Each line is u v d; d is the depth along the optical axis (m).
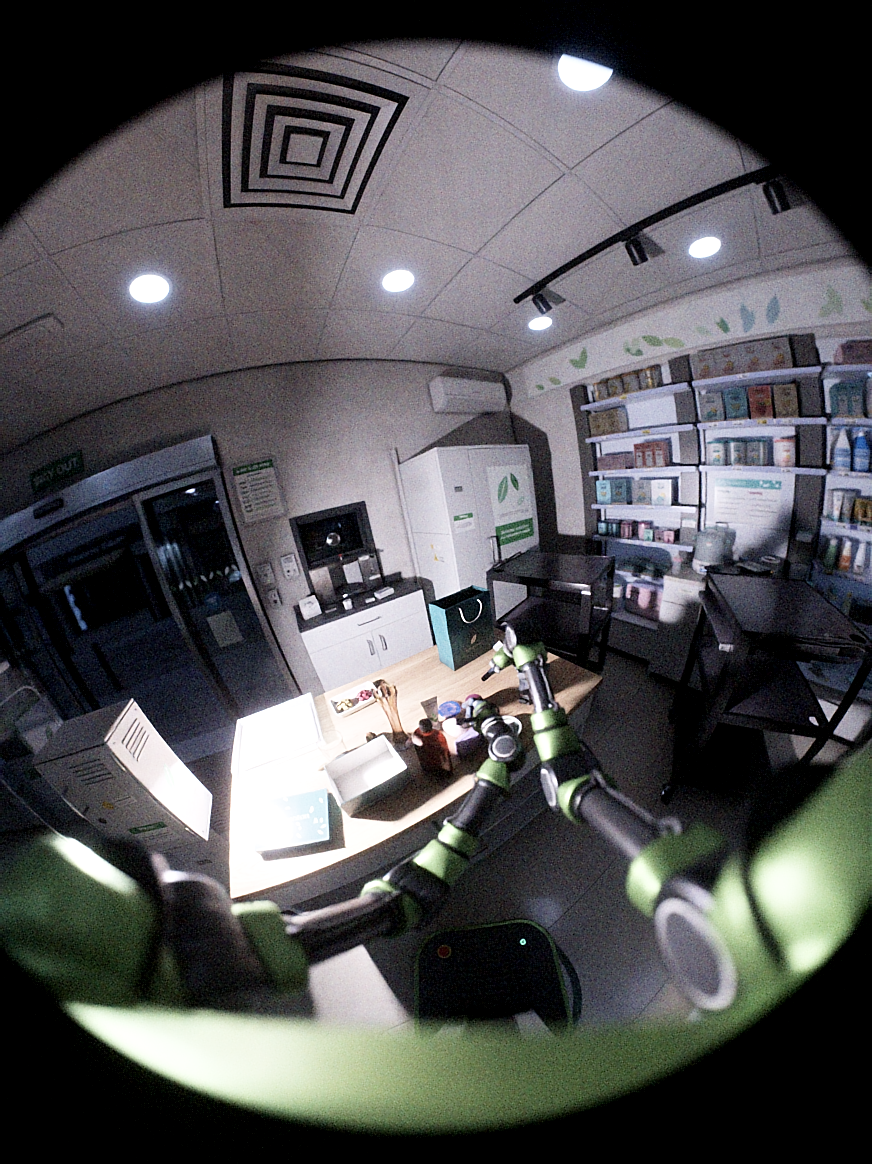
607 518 2.122
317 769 0.714
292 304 0.982
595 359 1.605
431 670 1.127
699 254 0.453
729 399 0.845
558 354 1.849
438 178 0.385
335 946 0.150
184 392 1.284
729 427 0.970
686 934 0.052
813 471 0.566
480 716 0.620
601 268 0.802
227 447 1.547
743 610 0.653
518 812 1.049
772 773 0.073
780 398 0.591
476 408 2.279
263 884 0.373
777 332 0.476
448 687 1.001
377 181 0.378
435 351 1.879
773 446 0.803
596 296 1.065
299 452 1.802
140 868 0.081
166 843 0.407
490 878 0.832
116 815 0.337
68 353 0.488
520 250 0.767
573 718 0.816
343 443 1.938
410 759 0.716
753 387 0.693
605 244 0.607
